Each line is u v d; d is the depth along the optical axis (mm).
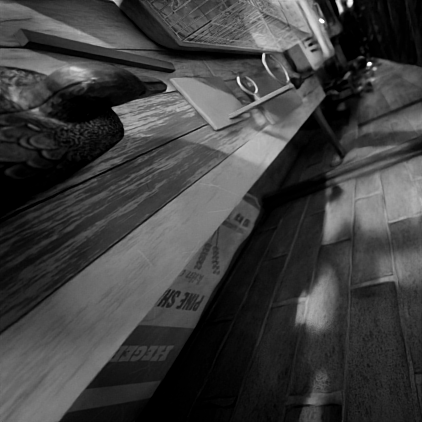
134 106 289
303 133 2192
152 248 251
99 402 389
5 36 204
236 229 803
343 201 966
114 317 204
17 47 210
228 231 768
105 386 401
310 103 1031
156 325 498
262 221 1127
